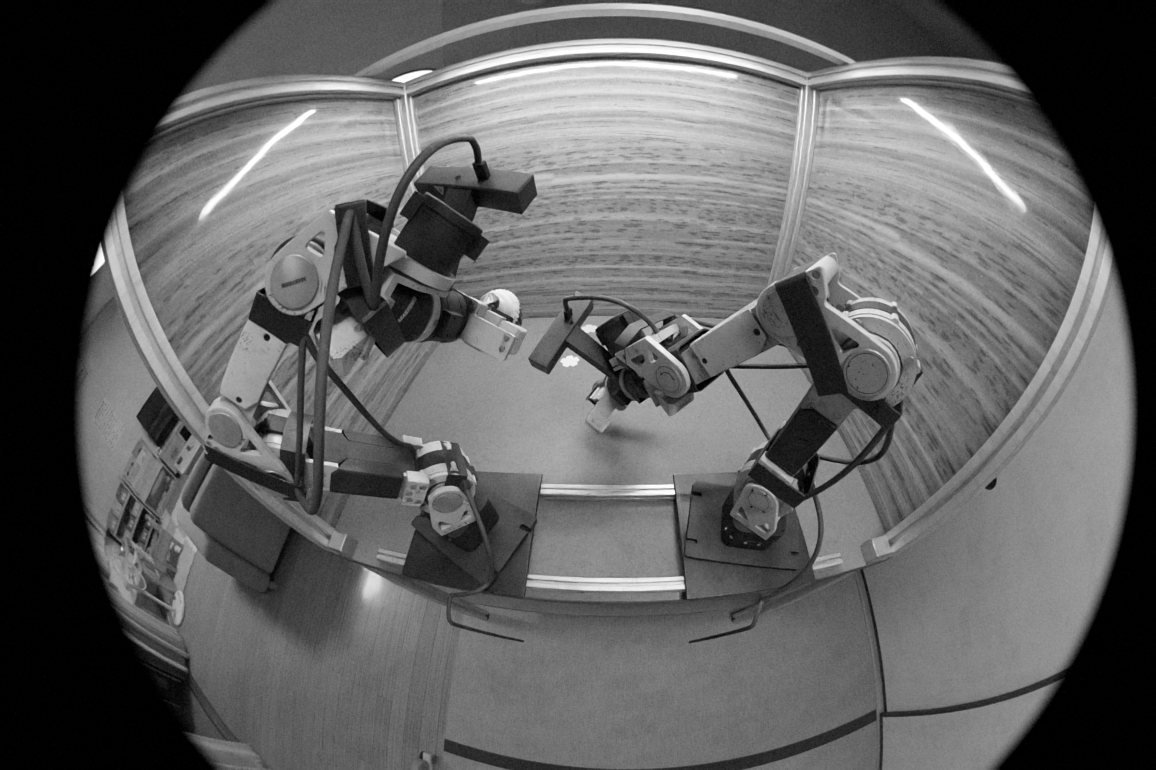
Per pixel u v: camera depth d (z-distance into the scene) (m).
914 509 0.336
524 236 0.746
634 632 0.976
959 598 0.436
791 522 0.409
